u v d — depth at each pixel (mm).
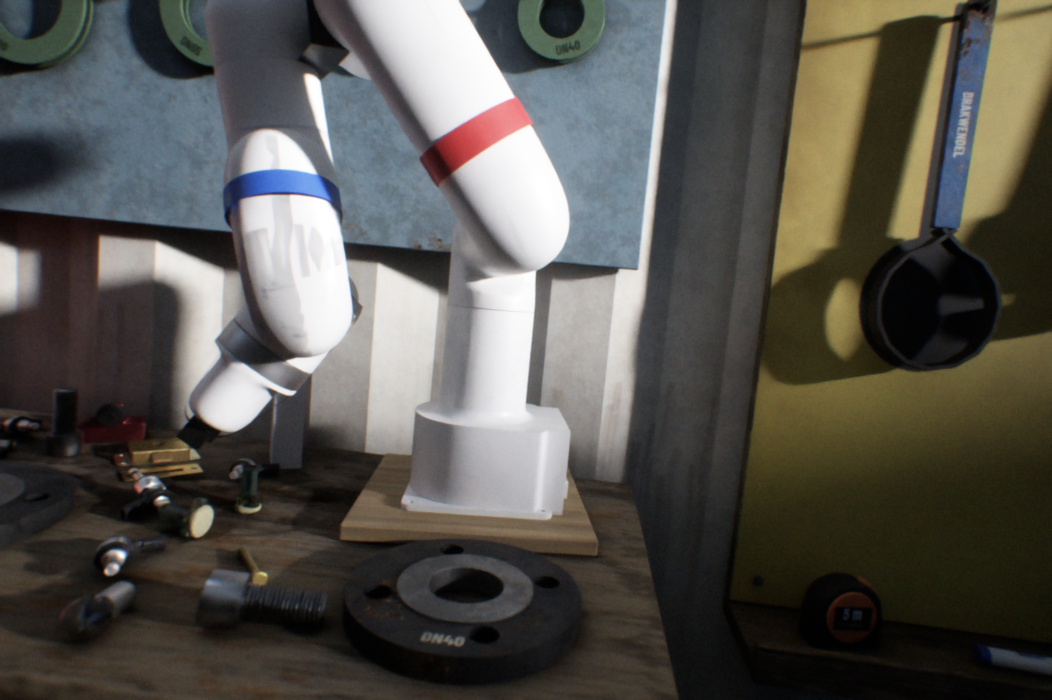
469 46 411
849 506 669
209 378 488
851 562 674
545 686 323
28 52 692
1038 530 655
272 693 299
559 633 347
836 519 672
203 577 401
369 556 454
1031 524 655
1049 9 614
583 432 711
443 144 412
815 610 613
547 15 655
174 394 762
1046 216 629
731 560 691
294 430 628
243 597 343
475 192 422
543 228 438
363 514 496
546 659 339
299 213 441
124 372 753
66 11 685
